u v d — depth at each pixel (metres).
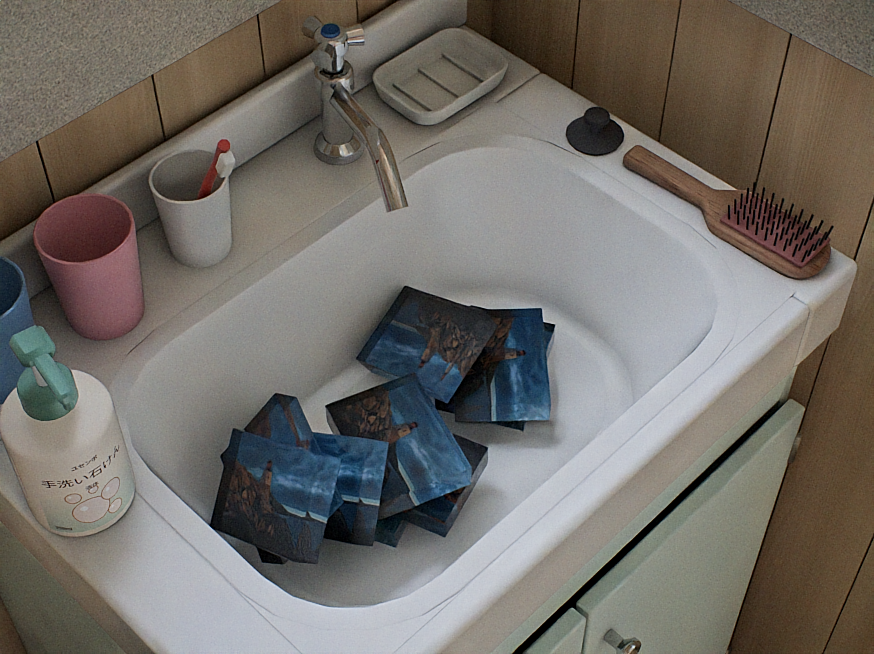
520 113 1.217
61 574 0.977
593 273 1.191
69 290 1.007
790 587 1.526
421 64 1.252
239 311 1.089
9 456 0.892
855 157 1.116
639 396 1.152
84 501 0.910
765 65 1.131
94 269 0.988
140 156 1.097
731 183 1.237
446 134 1.200
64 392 0.814
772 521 1.481
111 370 1.035
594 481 0.969
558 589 1.001
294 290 1.121
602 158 1.180
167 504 0.958
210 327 1.075
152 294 1.083
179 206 1.042
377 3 1.215
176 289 1.086
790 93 1.128
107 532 0.944
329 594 1.055
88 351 1.046
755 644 1.647
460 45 1.264
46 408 0.862
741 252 1.108
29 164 1.025
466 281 1.241
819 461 1.367
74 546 0.937
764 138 1.178
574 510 0.953
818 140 1.135
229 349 1.094
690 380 1.025
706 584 1.336
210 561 0.929
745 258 1.105
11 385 1.002
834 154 1.131
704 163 1.248
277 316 1.117
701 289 1.103
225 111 1.130
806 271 1.081
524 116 1.215
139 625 0.900
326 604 1.048
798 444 1.278
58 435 0.872
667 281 1.137
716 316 1.065
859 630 1.477
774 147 1.175
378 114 1.217
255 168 1.174
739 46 1.140
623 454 0.983
